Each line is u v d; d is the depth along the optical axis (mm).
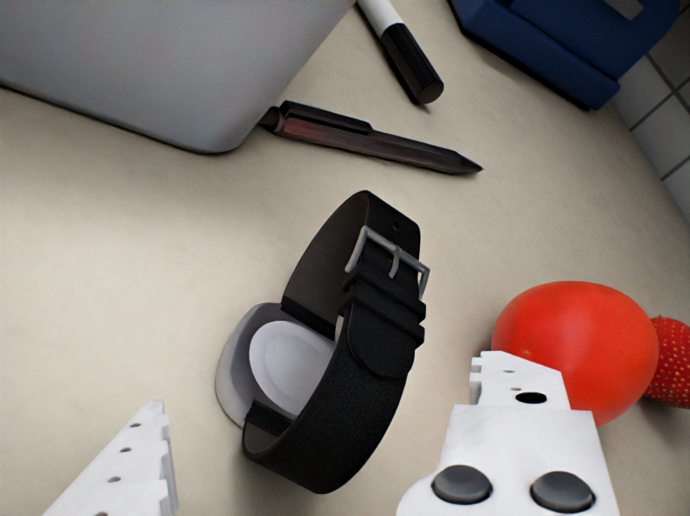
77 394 145
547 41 478
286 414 166
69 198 177
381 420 136
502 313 228
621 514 236
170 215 195
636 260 399
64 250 166
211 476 152
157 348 164
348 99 305
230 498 152
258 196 224
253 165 233
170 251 186
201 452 154
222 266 194
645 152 568
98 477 99
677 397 273
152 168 202
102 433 143
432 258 265
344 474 138
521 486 71
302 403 171
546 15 468
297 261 216
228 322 183
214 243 198
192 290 182
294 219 228
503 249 306
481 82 429
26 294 153
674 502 261
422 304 153
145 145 206
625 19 481
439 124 349
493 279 284
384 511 175
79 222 174
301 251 220
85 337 155
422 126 335
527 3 459
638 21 484
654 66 584
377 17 361
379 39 371
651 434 283
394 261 157
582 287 221
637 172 517
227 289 190
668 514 253
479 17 455
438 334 237
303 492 164
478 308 263
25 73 180
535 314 213
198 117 202
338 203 249
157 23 175
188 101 197
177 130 204
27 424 135
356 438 135
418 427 202
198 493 148
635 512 242
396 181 285
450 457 77
